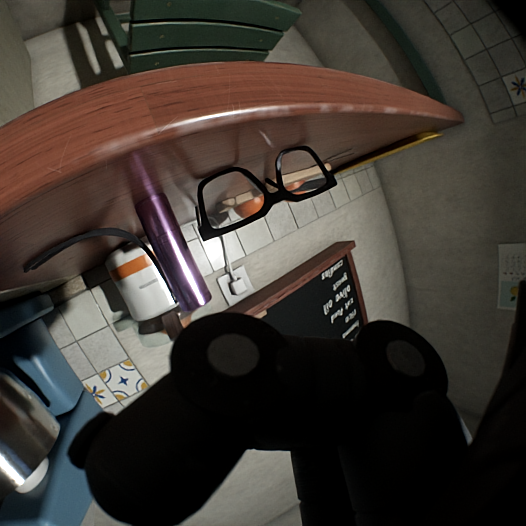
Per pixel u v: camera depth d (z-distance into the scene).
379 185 0.832
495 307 0.489
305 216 0.657
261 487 0.607
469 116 0.375
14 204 0.055
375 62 0.555
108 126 0.064
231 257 0.566
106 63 0.435
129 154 0.074
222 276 0.554
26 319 0.229
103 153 0.066
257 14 0.223
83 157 0.062
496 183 0.386
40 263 0.140
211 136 0.092
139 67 0.263
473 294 0.583
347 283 0.721
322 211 0.686
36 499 0.089
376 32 0.464
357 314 0.746
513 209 0.353
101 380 0.433
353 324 0.738
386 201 0.860
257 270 0.601
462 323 0.655
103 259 0.379
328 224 0.704
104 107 0.063
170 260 0.149
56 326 0.400
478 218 0.493
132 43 0.207
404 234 0.839
